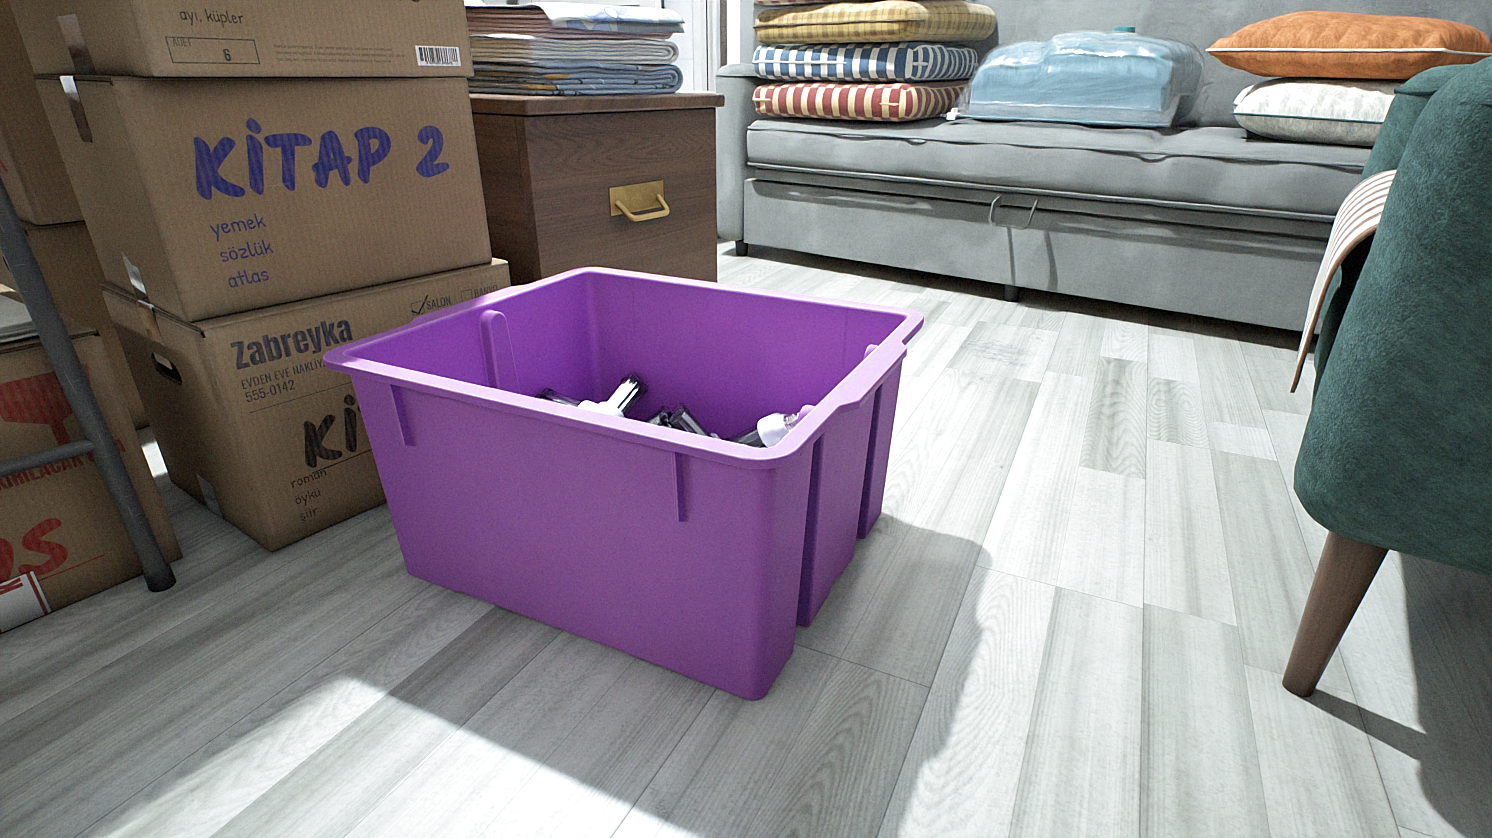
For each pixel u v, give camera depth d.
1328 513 0.631
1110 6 2.180
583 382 1.175
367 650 0.797
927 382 1.510
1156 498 1.107
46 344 0.758
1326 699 0.753
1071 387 1.496
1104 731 0.713
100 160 0.831
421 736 0.696
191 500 1.067
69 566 0.847
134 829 0.608
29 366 0.775
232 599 0.871
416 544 0.879
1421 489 0.580
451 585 0.883
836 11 1.981
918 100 1.998
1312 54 1.557
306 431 0.948
